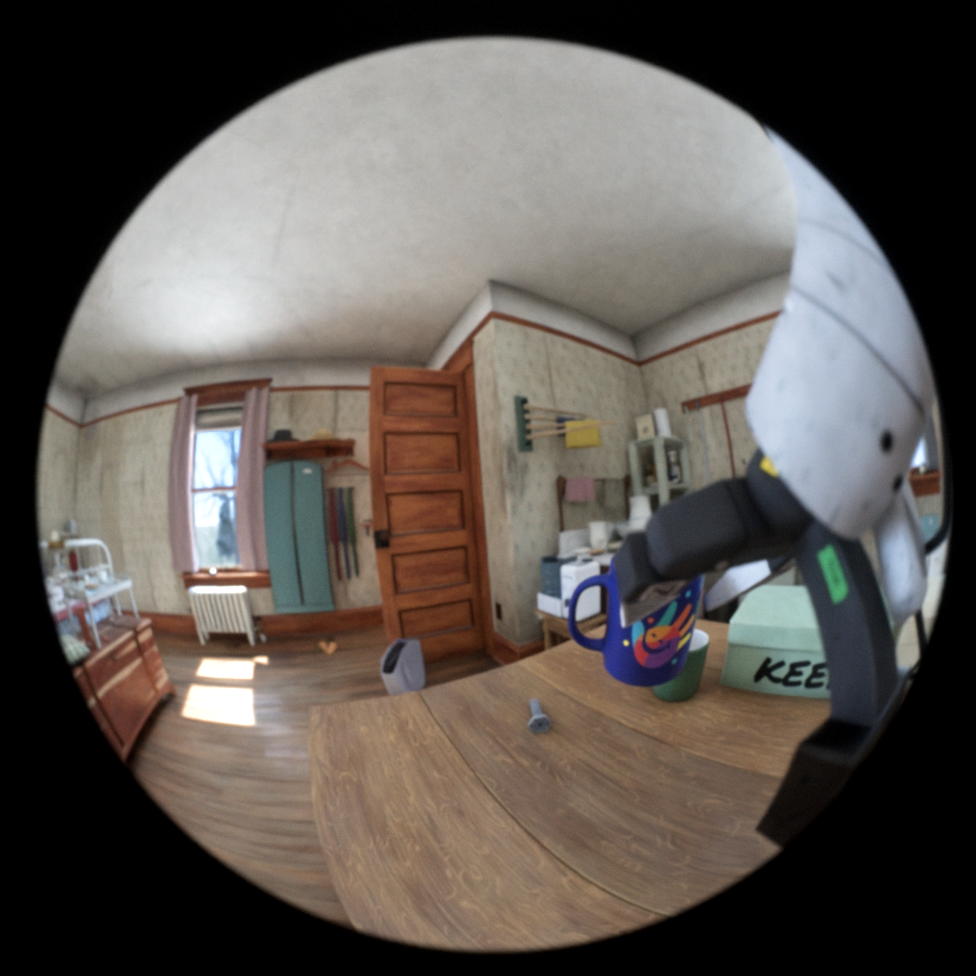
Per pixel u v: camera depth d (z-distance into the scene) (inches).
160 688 22.72
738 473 70.70
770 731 6.28
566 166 30.29
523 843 5.18
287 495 86.00
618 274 65.17
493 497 73.45
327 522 96.59
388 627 68.98
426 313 83.46
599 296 77.18
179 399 63.53
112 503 43.33
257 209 24.33
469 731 13.06
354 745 10.88
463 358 83.17
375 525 69.93
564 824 5.96
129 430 49.49
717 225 35.14
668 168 23.87
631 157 24.18
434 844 5.07
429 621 74.27
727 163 14.26
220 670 48.47
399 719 13.93
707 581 80.29
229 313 52.24
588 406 82.55
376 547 68.91
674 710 11.63
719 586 6.87
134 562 49.62
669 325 84.40
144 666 20.27
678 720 10.67
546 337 77.22
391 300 73.44
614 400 89.10
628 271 63.11
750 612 12.47
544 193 38.66
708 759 7.00
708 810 4.00
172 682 31.38
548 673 18.99
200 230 18.73
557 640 64.42
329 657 72.42
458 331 87.99
